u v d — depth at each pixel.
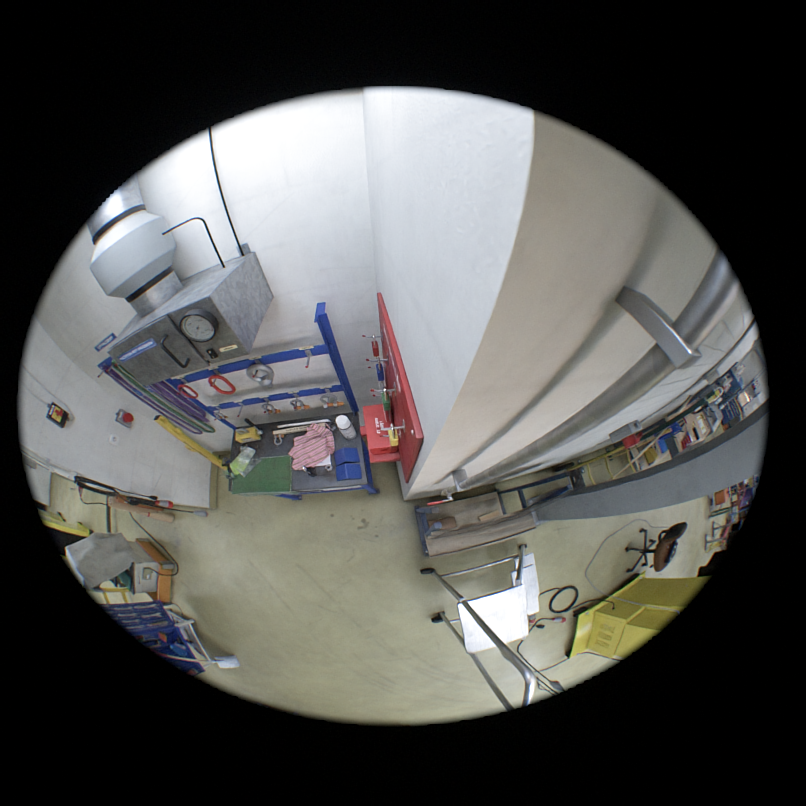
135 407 0.938
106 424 0.677
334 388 0.975
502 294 0.083
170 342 0.353
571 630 0.728
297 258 0.523
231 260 0.440
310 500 1.731
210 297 0.307
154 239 0.187
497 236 0.065
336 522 1.631
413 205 0.134
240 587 1.193
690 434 0.970
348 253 0.544
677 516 1.121
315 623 1.063
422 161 0.077
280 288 0.609
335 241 0.497
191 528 1.466
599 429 0.493
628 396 0.095
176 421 1.164
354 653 0.866
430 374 0.234
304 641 0.912
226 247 0.409
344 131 0.147
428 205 0.109
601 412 0.119
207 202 0.241
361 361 1.039
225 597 1.087
